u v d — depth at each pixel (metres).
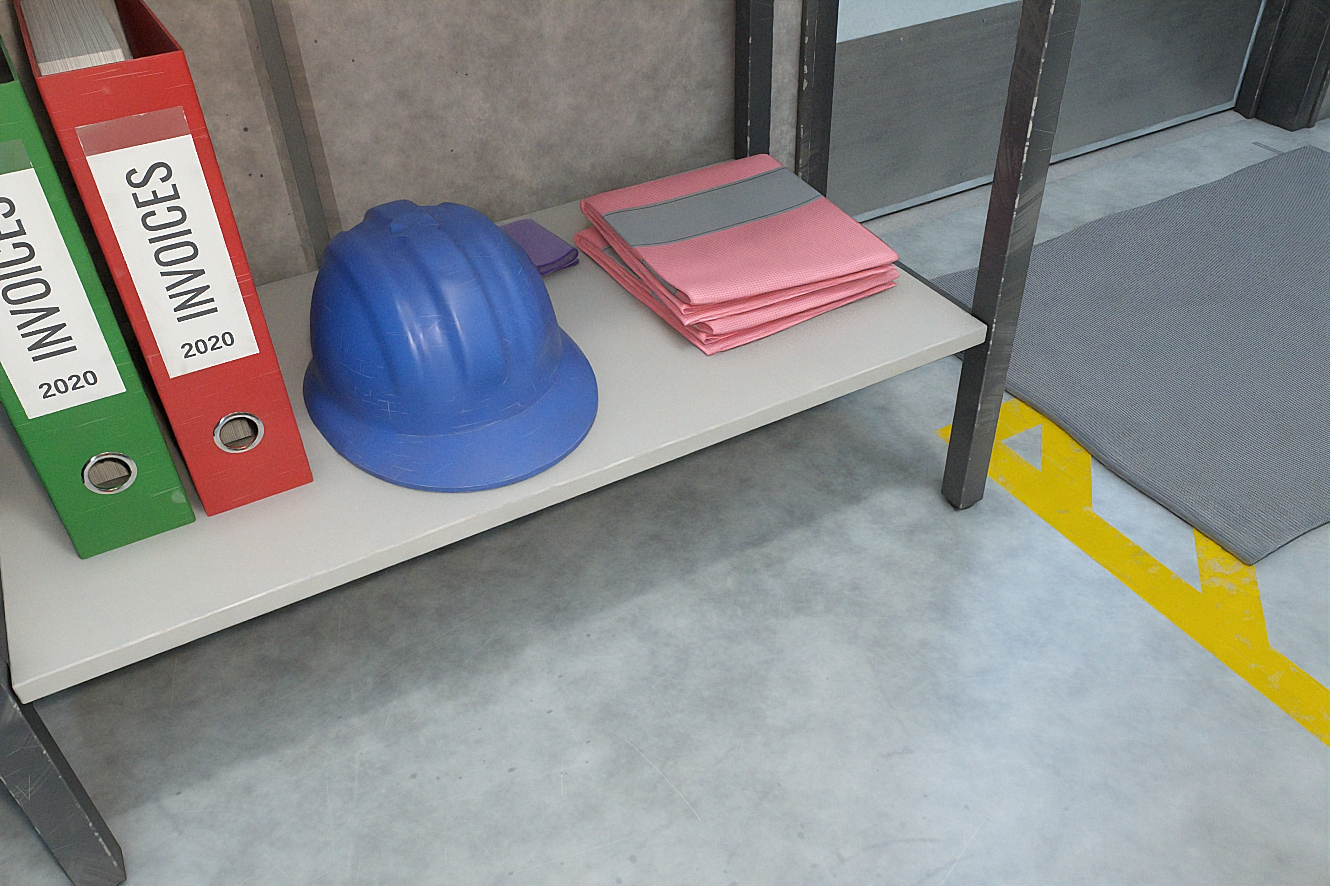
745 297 0.928
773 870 0.786
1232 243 1.471
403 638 0.972
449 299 0.775
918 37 1.415
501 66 1.058
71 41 0.668
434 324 0.779
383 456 0.807
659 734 0.882
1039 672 0.918
